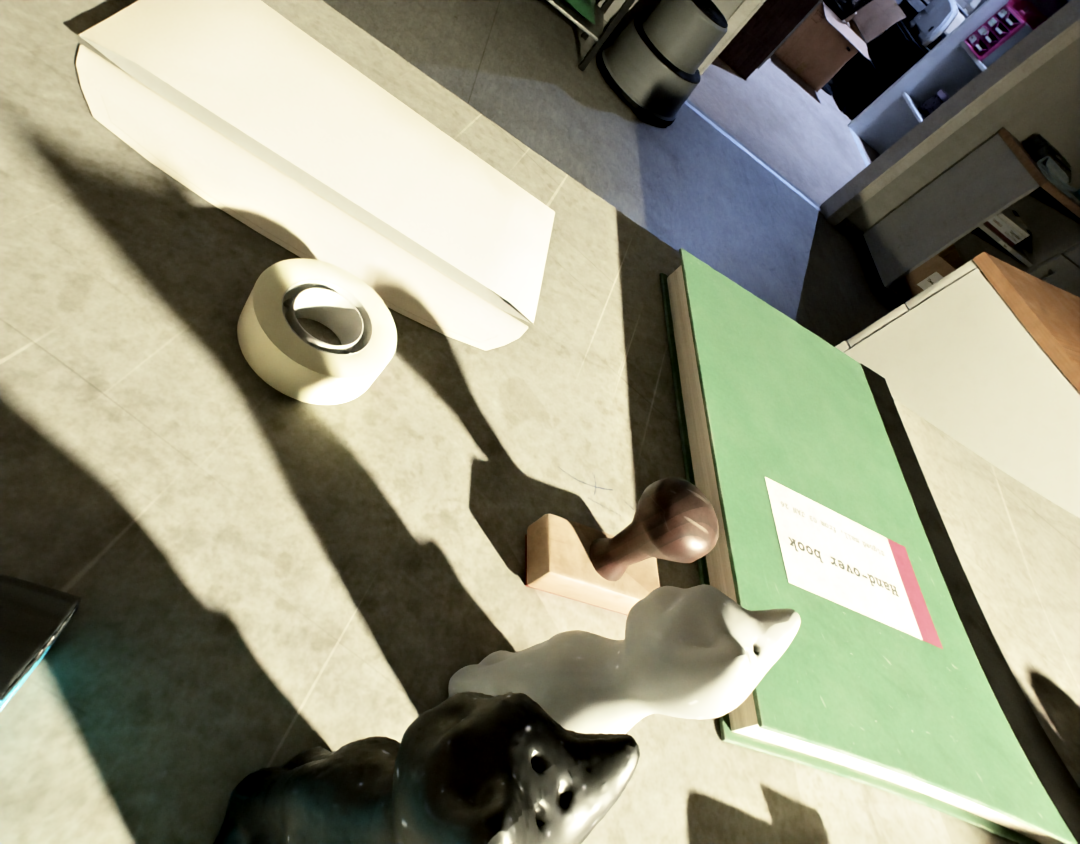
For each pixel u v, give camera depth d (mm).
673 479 247
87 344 219
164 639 188
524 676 197
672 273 471
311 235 300
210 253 265
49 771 164
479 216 372
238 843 167
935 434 621
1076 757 441
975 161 3333
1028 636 501
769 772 290
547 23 2847
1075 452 1113
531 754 116
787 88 4908
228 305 257
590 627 275
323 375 241
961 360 1240
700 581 328
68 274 228
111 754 171
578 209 459
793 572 332
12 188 234
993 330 1207
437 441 280
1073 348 1177
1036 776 357
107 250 241
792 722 277
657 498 239
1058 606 560
